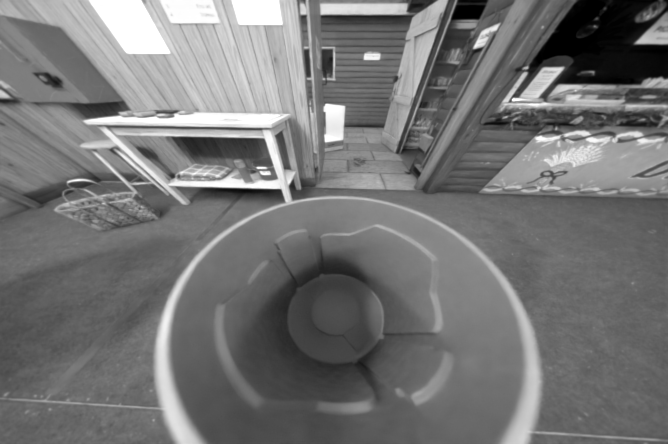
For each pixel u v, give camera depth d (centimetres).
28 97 117.2
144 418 61.8
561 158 153.8
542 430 60.4
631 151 145.8
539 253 125.0
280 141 158.9
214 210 164.1
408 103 247.2
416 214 48.2
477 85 117.5
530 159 155.9
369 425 27.4
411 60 231.9
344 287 101.2
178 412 18.5
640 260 120.7
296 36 103.0
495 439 17.8
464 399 24.7
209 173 153.4
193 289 32.3
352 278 106.2
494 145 147.4
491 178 176.7
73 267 112.0
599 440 58.8
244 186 148.5
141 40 107.0
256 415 24.8
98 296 97.0
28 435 58.6
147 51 111.1
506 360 24.6
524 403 19.3
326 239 72.3
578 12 210.1
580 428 60.8
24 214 156.5
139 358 75.2
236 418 22.3
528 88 125.4
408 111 252.7
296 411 29.8
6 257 117.9
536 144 144.3
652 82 115.2
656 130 131.4
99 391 67.1
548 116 120.7
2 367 72.5
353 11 319.2
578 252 126.1
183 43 107.6
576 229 146.7
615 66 254.9
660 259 121.6
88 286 101.7
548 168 162.8
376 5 312.4
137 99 134.9
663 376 72.1
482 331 31.5
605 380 70.9
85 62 114.7
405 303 66.1
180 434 17.4
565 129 133.5
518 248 128.7
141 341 80.2
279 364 45.2
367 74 401.5
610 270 113.9
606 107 125.0
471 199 184.3
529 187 182.9
